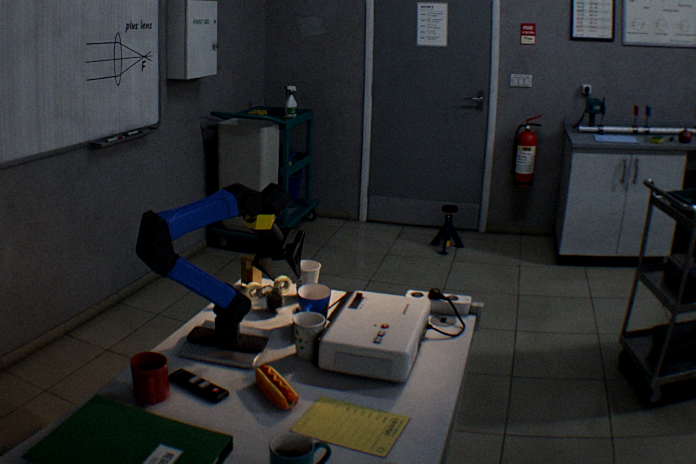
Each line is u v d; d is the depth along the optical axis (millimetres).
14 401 2003
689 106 3498
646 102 3644
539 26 3964
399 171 4430
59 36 2653
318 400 1148
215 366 1297
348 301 1470
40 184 2561
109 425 977
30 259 2476
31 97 2493
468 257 3703
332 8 4590
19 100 2424
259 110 4340
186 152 3762
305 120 4284
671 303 1741
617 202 3209
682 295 1813
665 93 3579
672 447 1436
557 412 1883
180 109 3686
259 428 1047
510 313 2843
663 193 1895
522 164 3892
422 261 3692
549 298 2957
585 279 3133
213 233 4096
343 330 1308
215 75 4091
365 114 4506
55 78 2635
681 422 1565
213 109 4078
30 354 2406
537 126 3994
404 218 4422
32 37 2491
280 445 907
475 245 3911
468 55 4189
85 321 2799
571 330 2549
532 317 2762
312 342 1324
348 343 1246
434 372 1236
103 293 2964
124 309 2992
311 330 1317
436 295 1562
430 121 4322
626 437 1595
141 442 933
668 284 1938
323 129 4661
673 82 3551
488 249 3815
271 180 3866
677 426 1550
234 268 3639
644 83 3648
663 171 3078
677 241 3462
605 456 1521
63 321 2654
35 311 2478
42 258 2550
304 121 4265
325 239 4170
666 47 3567
